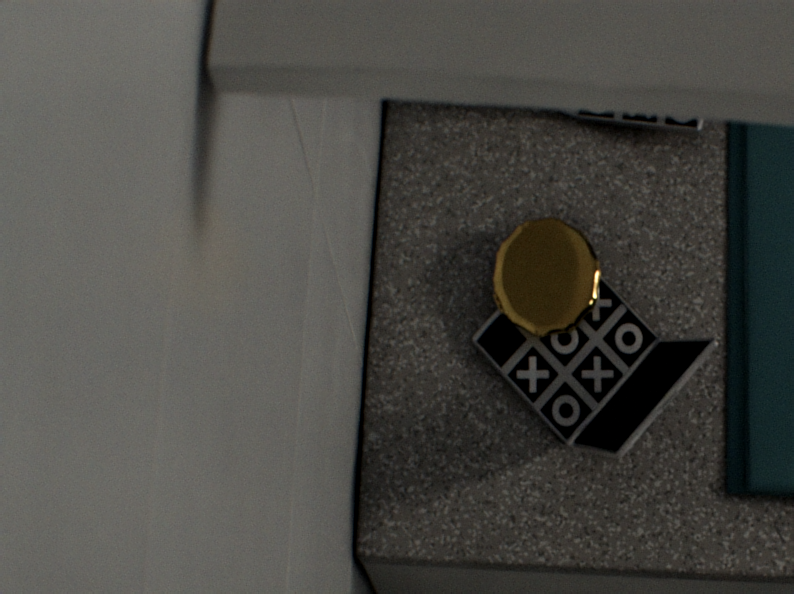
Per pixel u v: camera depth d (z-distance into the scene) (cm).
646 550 106.6
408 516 105.3
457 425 107.0
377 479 105.6
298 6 48.0
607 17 49.1
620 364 108.7
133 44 38.9
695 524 107.3
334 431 91.7
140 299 41.7
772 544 107.6
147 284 42.5
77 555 36.2
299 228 72.7
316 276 80.0
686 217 112.1
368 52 47.9
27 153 30.6
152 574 44.6
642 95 49.1
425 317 108.4
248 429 61.0
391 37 48.1
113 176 37.9
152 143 42.0
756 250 111.2
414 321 108.3
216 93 50.6
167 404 45.9
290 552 74.5
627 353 108.9
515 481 106.6
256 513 63.8
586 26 48.9
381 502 105.3
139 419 42.3
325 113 79.8
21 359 31.1
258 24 47.8
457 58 48.2
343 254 92.1
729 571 106.9
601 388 108.3
